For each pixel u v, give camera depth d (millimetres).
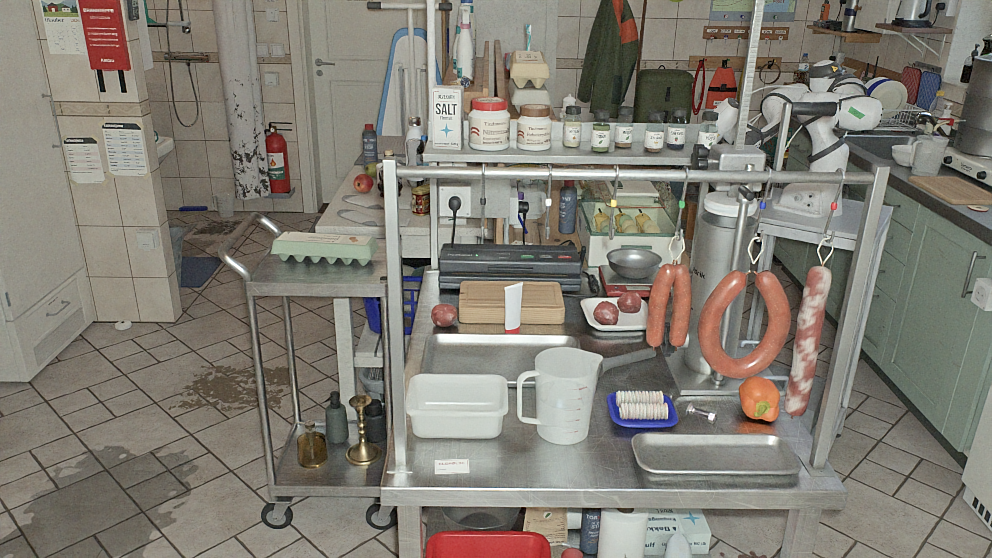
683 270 1219
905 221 3100
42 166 3318
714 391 1593
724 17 4919
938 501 2661
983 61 3059
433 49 1961
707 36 4964
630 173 1159
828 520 2562
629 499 1321
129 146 3463
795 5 4899
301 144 5222
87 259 3675
